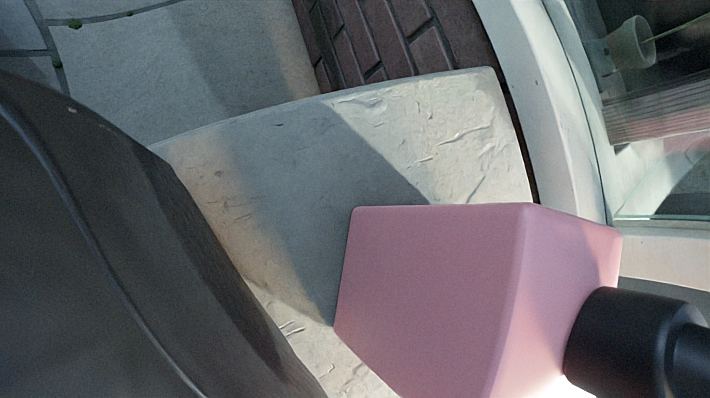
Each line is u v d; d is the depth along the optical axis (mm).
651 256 223
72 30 535
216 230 162
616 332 60
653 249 220
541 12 261
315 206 184
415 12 384
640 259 233
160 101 624
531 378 72
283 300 174
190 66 653
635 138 264
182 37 643
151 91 615
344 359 185
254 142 173
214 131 165
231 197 166
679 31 1284
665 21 1311
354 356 187
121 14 578
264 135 175
